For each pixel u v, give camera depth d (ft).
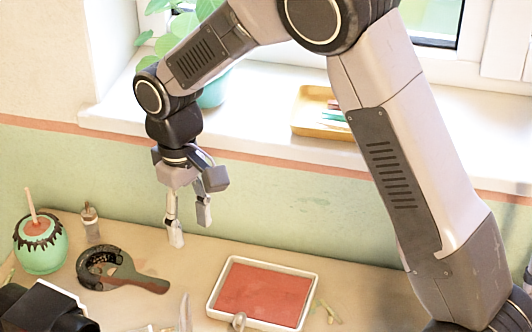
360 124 2.251
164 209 4.491
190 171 3.091
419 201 2.259
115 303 4.129
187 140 2.974
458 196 2.304
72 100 4.143
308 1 2.091
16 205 4.782
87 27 3.840
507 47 3.917
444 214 2.259
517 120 3.995
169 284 4.214
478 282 2.313
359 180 4.013
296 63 4.360
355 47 2.117
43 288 3.870
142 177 4.374
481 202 2.365
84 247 4.433
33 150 4.448
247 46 2.415
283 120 4.004
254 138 3.897
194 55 2.595
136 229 4.538
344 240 4.302
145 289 4.200
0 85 4.199
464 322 2.384
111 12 4.084
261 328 3.973
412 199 2.272
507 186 3.690
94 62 3.975
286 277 4.198
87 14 3.815
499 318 2.435
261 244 4.479
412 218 2.308
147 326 4.016
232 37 2.434
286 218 4.304
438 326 2.443
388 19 2.161
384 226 4.168
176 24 3.655
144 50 4.504
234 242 4.458
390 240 4.220
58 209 4.712
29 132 4.367
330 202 4.154
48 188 4.617
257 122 3.992
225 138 3.922
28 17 3.873
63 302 3.803
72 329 3.687
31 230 4.170
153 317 4.059
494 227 2.371
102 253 4.347
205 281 4.240
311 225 4.291
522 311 2.478
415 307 4.100
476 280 2.305
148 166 4.310
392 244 4.235
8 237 4.995
